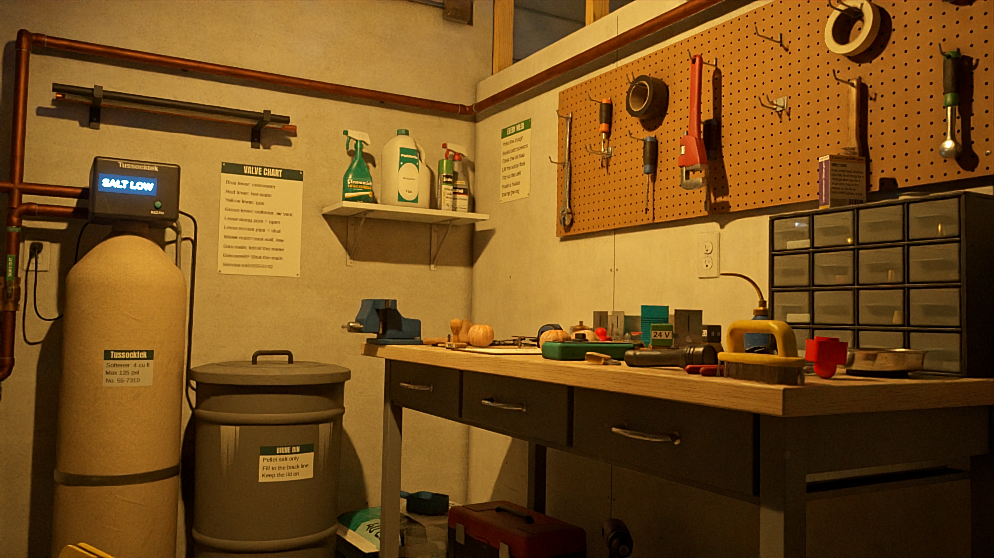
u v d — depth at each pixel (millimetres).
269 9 2802
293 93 2833
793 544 1065
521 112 2880
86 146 2504
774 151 1829
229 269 2702
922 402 1136
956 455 1269
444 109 3058
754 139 1883
